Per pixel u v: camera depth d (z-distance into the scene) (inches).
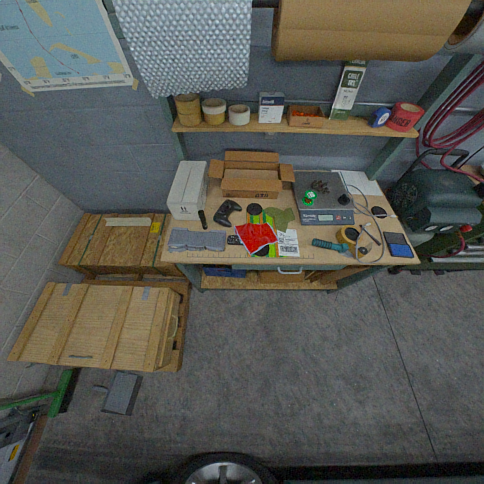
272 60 26.51
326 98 30.89
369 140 37.56
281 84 29.30
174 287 57.96
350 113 31.43
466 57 22.43
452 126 34.00
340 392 47.21
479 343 52.41
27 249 44.54
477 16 16.13
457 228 35.39
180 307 54.78
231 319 57.35
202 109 28.57
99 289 45.94
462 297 59.78
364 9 14.70
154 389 47.79
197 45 15.39
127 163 44.17
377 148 39.19
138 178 48.69
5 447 37.31
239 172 36.80
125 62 26.69
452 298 59.67
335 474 39.15
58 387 44.40
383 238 33.77
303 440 42.35
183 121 29.33
